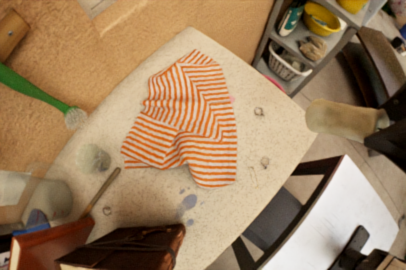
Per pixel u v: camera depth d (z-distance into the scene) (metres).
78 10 0.194
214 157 0.363
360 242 0.324
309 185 1.214
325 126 0.209
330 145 1.274
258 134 0.379
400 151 0.105
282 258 0.339
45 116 0.278
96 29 0.254
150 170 0.366
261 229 0.929
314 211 0.360
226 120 0.384
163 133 0.367
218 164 0.363
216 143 0.371
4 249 0.219
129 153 0.359
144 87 0.405
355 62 1.272
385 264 0.177
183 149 0.334
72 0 0.171
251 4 0.597
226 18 0.559
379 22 1.690
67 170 0.366
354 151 1.259
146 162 0.352
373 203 0.355
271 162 0.366
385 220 0.339
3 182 0.234
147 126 0.382
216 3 0.451
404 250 0.981
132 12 0.284
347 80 1.405
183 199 0.352
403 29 1.558
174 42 0.433
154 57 0.423
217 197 0.353
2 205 0.248
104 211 0.347
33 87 0.192
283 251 0.343
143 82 0.408
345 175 0.375
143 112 0.389
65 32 0.204
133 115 0.391
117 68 0.371
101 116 0.392
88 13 0.260
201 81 0.402
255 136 0.378
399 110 0.121
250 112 0.389
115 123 0.388
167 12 0.353
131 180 0.361
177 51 0.426
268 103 0.393
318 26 0.832
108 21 0.275
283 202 0.959
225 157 0.367
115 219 0.343
